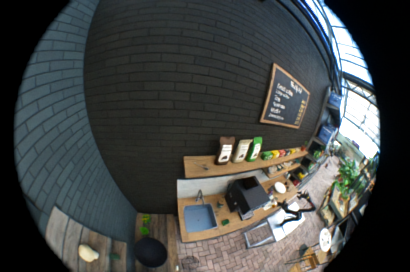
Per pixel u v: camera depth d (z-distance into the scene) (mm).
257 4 276
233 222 984
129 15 264
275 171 1183
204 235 834
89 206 409
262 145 1052
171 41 452
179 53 504
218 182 1216
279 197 1261
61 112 248
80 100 418
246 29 439
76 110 393
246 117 821
